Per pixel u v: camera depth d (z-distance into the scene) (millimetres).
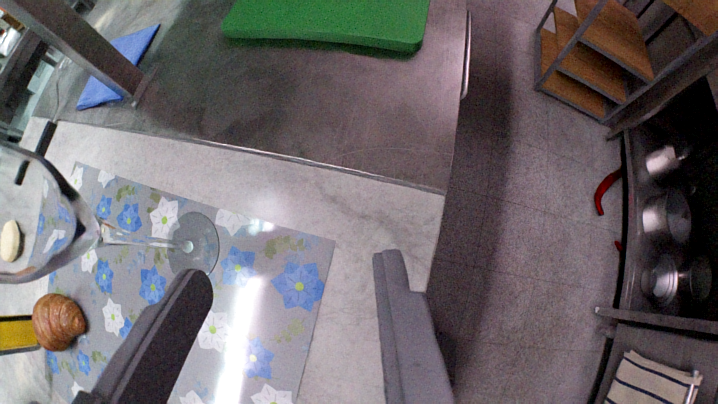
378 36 273
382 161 262
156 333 74
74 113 328
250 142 277
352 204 256
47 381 231
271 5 298
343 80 284
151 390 62
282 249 251
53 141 323
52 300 225
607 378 724
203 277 111
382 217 252
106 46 231
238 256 252
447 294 1075
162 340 75
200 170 276
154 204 271
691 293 640
